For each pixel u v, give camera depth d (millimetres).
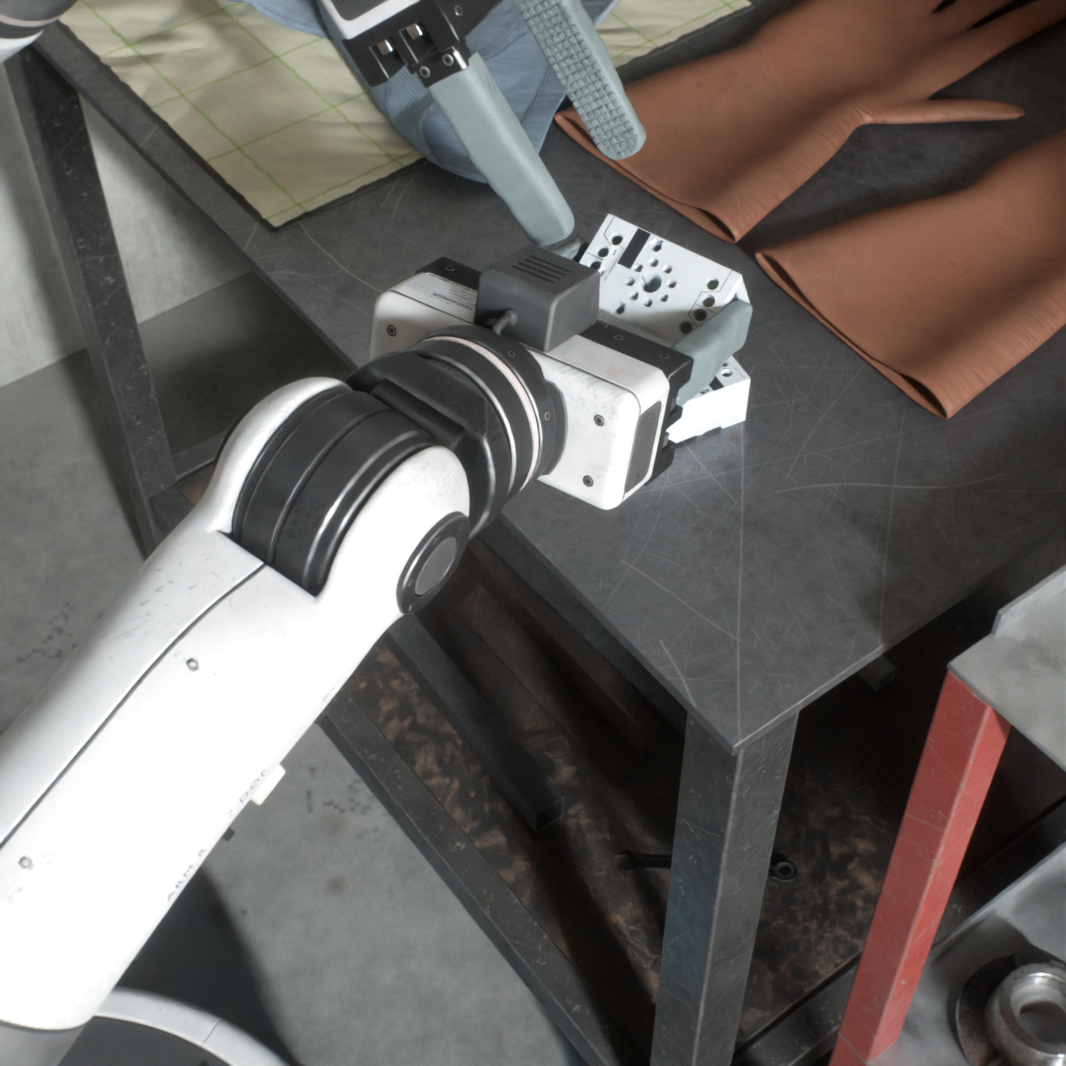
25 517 1913
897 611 775
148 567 508
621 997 1315
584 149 1004
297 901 1594
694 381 635
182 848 485
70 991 470
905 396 866
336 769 1688
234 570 506
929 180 980
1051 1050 937
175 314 2133
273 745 499
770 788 874
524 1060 1491
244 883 1607
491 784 1441
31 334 2029
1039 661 707
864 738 1468
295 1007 1526
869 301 903
